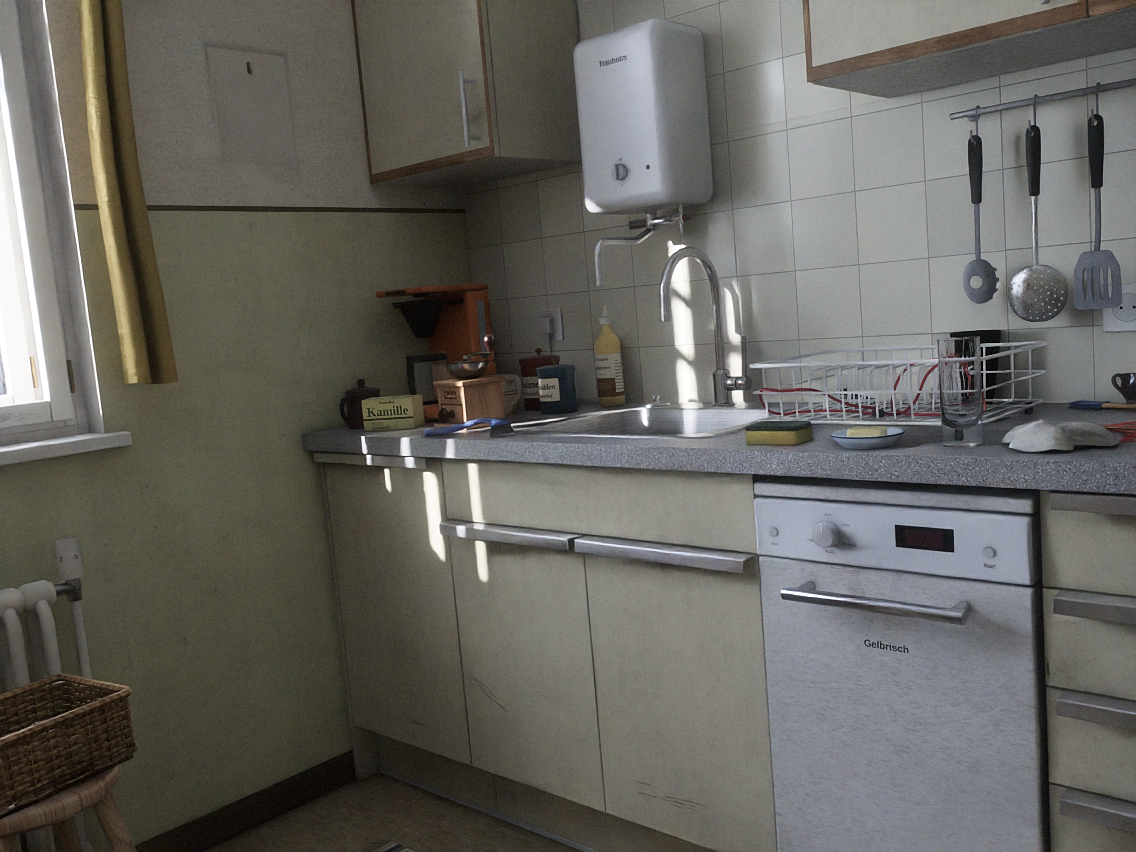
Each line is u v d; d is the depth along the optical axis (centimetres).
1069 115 187.2
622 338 264.1
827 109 218.1
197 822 239.4
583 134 238.8
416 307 262.3
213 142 239.8
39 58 217.6
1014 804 151.8
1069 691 145.4
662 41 222.6
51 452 211.2
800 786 176.6
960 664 154.2
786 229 228.6
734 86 232.1
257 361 249.0
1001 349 201.3
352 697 267.0
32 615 207.4
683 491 185.7
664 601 192.4
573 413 251.9
